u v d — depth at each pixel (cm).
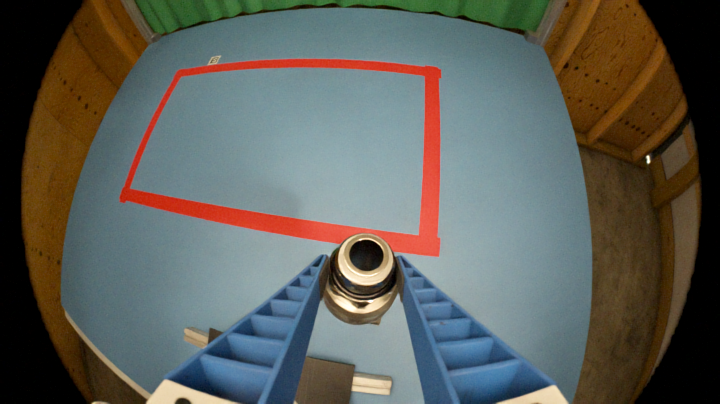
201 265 51.3
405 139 59.1
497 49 69.7
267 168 58.2
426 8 75.2
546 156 56.5
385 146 58.6
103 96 132.2
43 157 75.1
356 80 65.7
